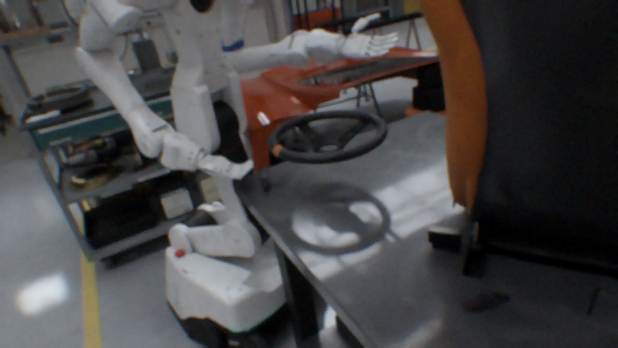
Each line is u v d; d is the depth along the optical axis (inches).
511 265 32.08
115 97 46.76
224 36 55.65
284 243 39.05
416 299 30.37
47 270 91.35
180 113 50.68
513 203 27.69
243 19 54.91
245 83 131.48
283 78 126.13
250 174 52.67
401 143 54.55
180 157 47.12
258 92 118.49
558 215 26.82
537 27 17.61
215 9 46.98
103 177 82.09
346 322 30.87
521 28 17.92
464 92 21.64
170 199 89.58
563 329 26.44
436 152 50.84
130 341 69.66
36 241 103.08
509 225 30.19
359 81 83.71
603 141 21.17
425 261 33.84
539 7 16.87
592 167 22.84
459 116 23.19
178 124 51.96
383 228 38.61
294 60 51.79
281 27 189.66
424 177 45.87
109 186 80.16
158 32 165.43
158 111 78.50
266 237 59.02
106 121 74.71
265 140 98.61
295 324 57.72
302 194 46.31
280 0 184.66
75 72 156.71
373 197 43.67
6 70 145.85
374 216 40.54
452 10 18.57
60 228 107.21
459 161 26.38
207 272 60.14
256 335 58.59
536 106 21.01
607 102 19.26
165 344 68.03
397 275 32.86
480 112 22.53
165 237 96.49
